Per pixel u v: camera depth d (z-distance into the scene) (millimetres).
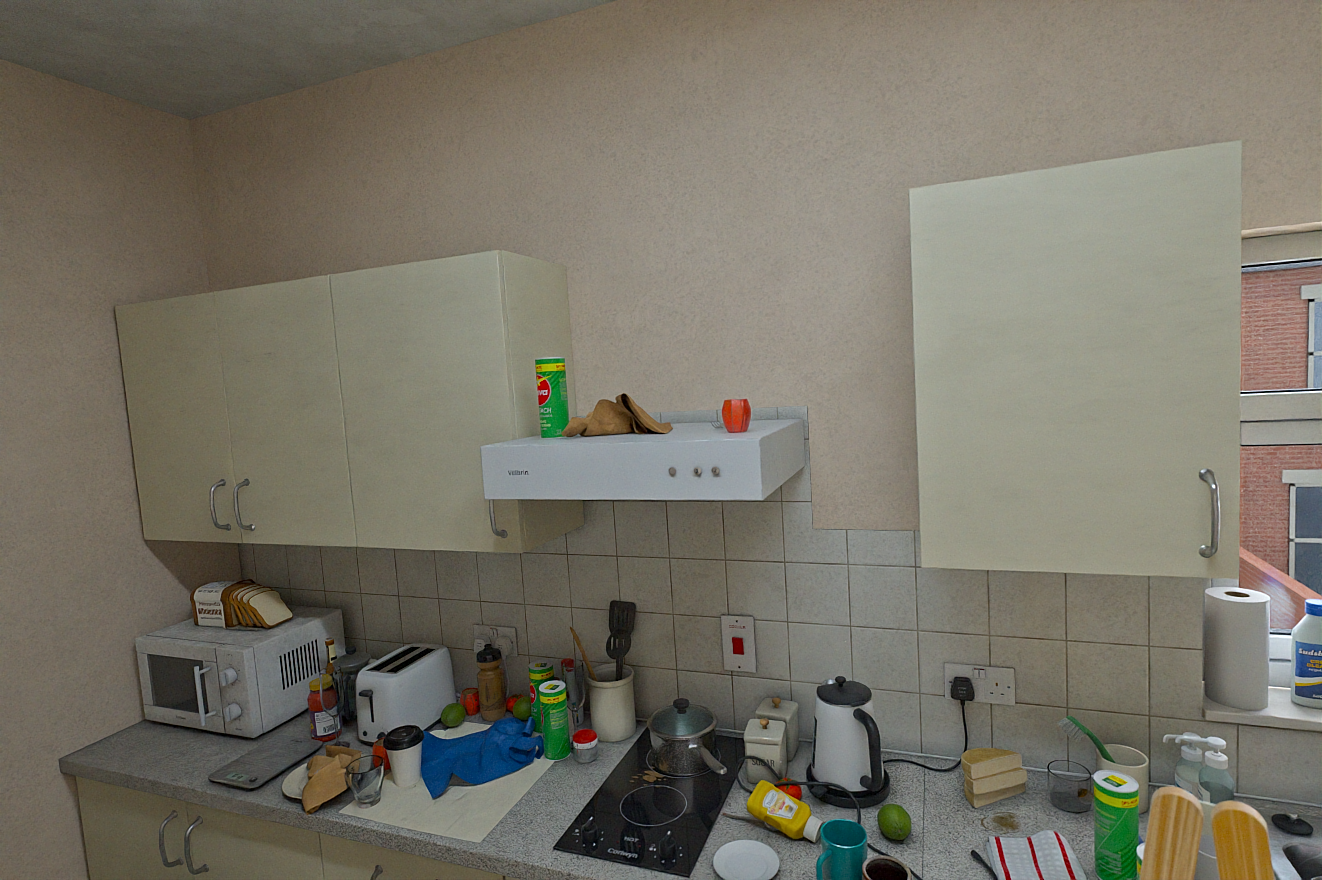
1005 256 1230
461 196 1987
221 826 1750
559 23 1827
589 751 1739
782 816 1411
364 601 2263
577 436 1588
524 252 1933
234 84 2094
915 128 1552
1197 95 1368
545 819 1525
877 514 1667
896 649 1675
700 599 1843
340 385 1804
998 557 1284
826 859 1260
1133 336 1174
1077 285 1196
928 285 1279
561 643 2011
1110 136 1425
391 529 1789
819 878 1229
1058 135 1457
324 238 2179
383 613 2240
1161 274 1152
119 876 1926
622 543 1908
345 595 2290
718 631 1834
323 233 2179
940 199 1258
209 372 1965
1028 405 1241
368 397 1771
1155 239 1150
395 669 1938
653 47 1745
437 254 2036
